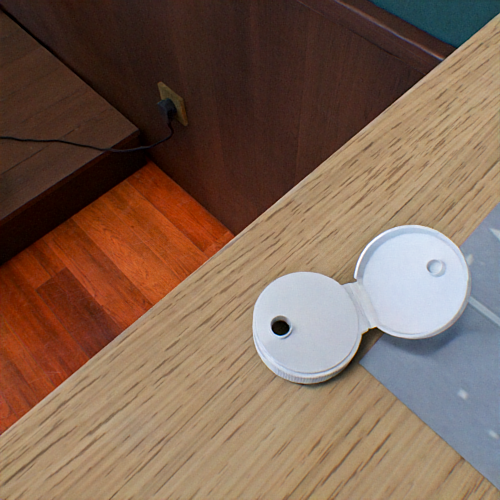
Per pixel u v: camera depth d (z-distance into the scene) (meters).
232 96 0.825
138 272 1.280
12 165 1.247
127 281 1.266
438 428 0.153
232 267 0.185
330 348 0.156
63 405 0.157
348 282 0.182
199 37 0.778
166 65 0.944
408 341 0.168
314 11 0.547
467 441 0.151
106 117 1.341
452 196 0.203
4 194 1.197
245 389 0.160
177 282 1.265
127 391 0.160
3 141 1.292
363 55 0.536
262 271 0.184
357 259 0.187
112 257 1.304
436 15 0.449
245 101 0.803
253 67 0.717
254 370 0.164
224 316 0.174
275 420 0.155
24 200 1.188
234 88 0.802
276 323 0.173
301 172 0.820
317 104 0.659
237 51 0.721
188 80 0.914
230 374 0.163
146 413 0.156
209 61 0.805
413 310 0.158
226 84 0.813
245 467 0.148
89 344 1.174
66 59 1.454
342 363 0.155
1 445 0.151
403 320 0.159
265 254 0.188
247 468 0.148
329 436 0.153
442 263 0.153
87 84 1.462
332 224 0.195
